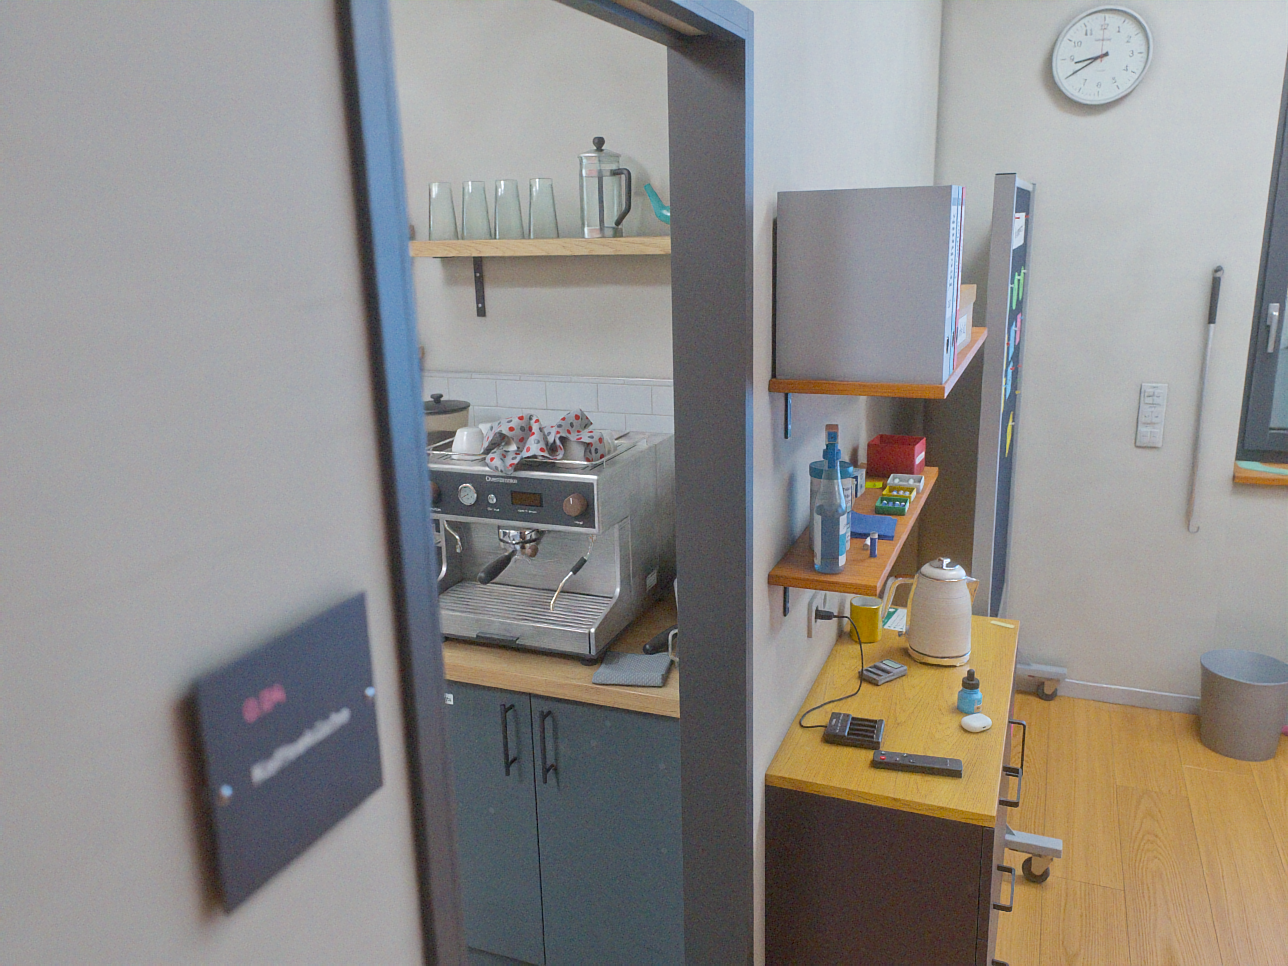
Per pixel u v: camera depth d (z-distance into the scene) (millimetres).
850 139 2277
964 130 3609
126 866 578
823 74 1995
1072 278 3593
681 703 1795
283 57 647
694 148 1550
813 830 1941
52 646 525
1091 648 3873
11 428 496
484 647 2290
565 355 2624
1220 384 3501
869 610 2502
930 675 2344
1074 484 3754
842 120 2186
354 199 719
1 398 491
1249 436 3664
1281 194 3458
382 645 786
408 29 2571
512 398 2704
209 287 603
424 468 800
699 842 1850
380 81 718
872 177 2558
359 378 737
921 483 2385
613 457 2240
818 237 1702
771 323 1770
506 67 2497
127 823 577
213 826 621
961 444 3872
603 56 2399
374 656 777
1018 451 3800
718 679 1755
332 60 689
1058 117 3491
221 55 601
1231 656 3632
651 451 2344
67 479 526
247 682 635
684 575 1731
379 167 723
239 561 641
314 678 694
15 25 486
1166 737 3632
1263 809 3193
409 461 781
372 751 761
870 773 1940
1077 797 3274
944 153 3652
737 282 1575
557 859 2282
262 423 651
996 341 2553
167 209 572
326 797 715
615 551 2212
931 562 2404
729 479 1658
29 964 527
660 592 2464
